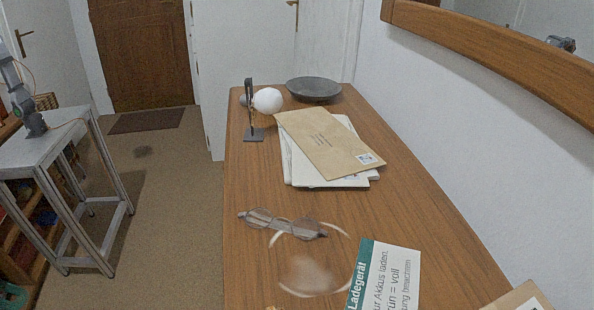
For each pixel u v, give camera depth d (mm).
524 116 258
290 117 533
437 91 416
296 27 1342
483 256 300
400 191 397
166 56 2278
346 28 709
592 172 180
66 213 835
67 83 1844
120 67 2224
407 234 332
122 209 1317
